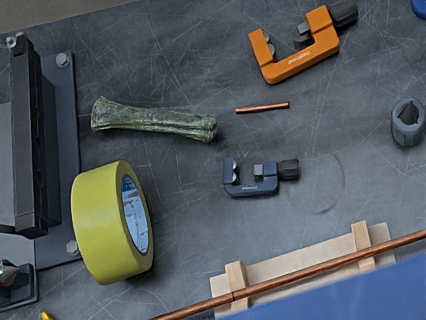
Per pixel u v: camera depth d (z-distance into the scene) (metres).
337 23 0.874
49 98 0.820
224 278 0.771
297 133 0.842
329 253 0.784
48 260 0.773
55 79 0.848
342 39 0.888
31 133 0.752
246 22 0.892
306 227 0.803
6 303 0.747
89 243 0.686
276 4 0.903
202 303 0.733
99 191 0.698
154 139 0.834
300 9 0.901
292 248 0.794
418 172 0.830
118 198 0.700
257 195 0.814
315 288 0.141
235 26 0.890
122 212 0.702
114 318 0.761
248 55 0.876
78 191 0.700
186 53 0.875
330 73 0.871
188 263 0.785
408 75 0.874
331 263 0.751
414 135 0.808
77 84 0.855
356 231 0.763
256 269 0.776
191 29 0.886
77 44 0.874
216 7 0.898
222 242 0.794
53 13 1.806
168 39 0.880
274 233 0.799
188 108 0.849
